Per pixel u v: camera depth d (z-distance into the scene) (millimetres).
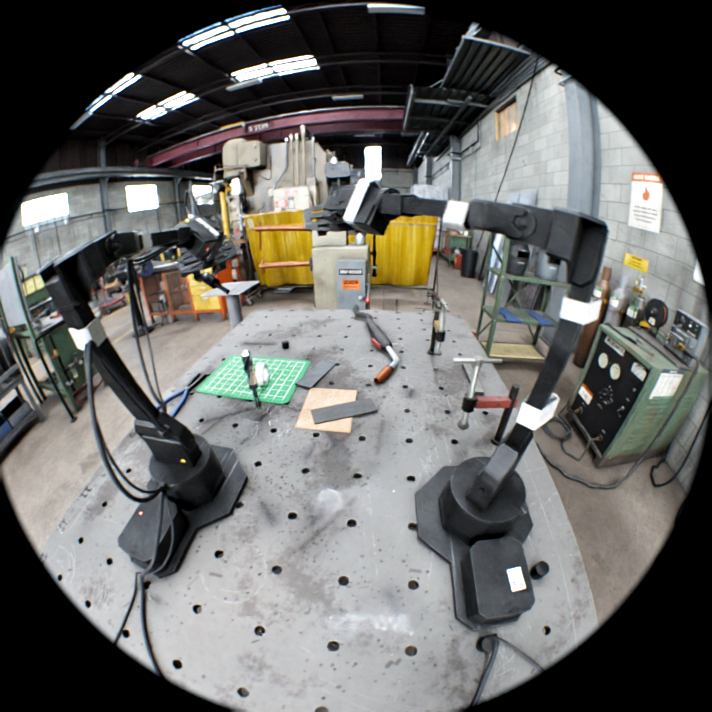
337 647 557
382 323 1113
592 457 1352
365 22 3385
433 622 250
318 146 3544
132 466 470
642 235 1338
